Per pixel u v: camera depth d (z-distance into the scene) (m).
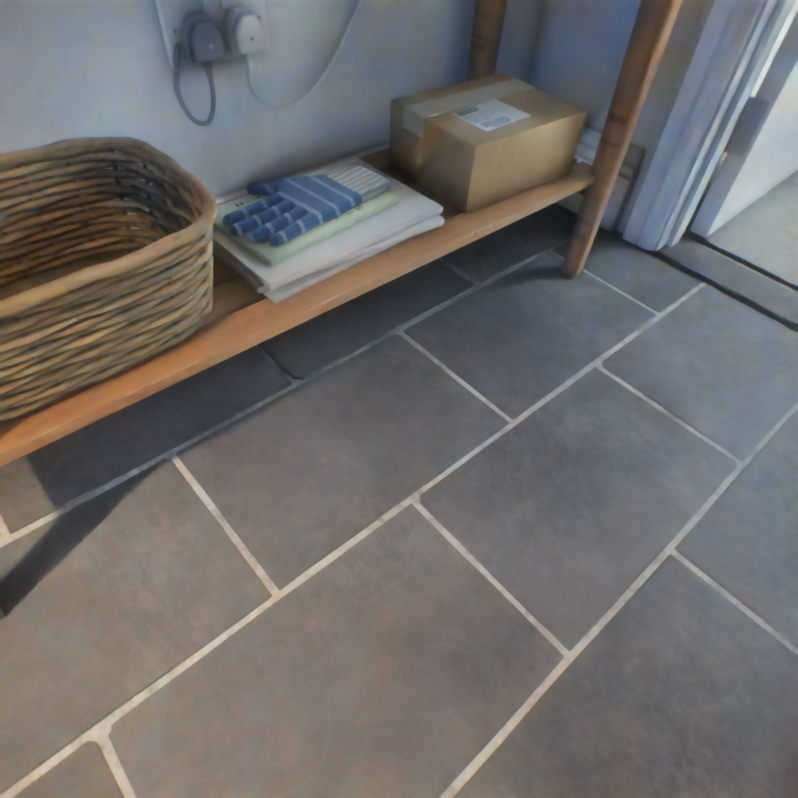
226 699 0.570
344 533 0.701
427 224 0.780
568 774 0.545
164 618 0.619
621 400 0.883
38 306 0.470
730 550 0.719
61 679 0.573
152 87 0.732
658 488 0.775
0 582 0.635
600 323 1.005
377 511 0.724
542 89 1.196
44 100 0.663
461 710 0.577
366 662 0.602
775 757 0.565
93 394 0.565
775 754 0.567
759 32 0.891
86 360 0.542
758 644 0.641
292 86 0.860
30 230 0.648
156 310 0.557
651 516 0.744
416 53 0.977
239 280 0.701
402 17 0.917
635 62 0.816
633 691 0.598
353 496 0.737
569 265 1.080
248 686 0.580
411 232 0.768
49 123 0.680
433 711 0.574
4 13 0.595
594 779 0.543
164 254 0.516
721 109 0.969
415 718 0.569
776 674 0.620
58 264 0.682
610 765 0.552
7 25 0.602
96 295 0.499
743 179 1.145
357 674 0.593
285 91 0.857
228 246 0.701
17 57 0.624
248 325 0.647
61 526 0.685
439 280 1.062
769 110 1.012
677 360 0.954
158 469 0.748
